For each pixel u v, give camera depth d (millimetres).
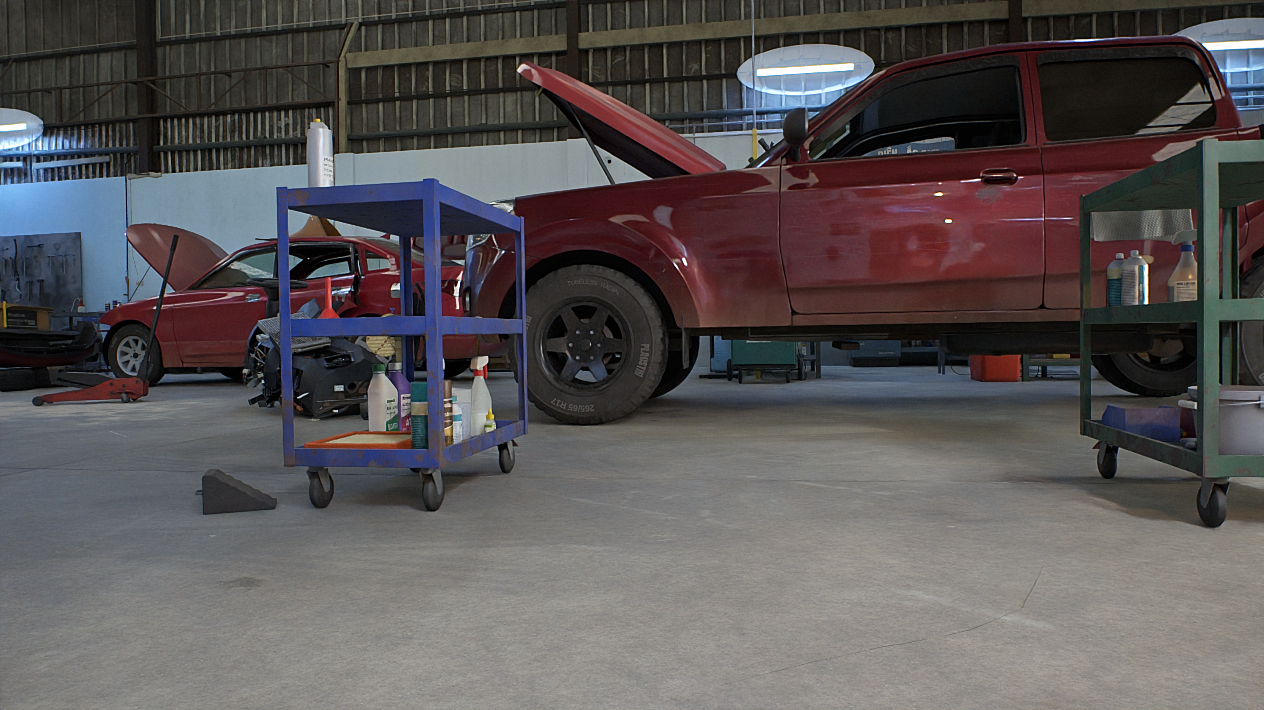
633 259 3996
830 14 10433
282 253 2102
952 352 4293
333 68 11849
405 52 11407
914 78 3898
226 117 12168
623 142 5443
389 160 11483
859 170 3827
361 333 2077
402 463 2069
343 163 11527
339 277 7619
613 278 4002
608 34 10921
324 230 8378
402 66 11671
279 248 2103
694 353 5533
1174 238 2311
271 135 12052
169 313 8087
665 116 10905
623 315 4004
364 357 4701
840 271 3835
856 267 3819
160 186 12107
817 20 10463
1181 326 3978
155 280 12168
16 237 12523
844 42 10648
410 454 2064
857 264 3817
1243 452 1768
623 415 4070
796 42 10748
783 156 4016
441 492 2149
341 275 7663
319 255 9256
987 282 3714
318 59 11884
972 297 3743
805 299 3891
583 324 4083
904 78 3908
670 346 4677
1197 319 1749
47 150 12529
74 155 12600
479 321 2335
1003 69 4302
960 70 3865
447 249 8530
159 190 12112
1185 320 1812
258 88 12029
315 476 2164
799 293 3890
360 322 2076
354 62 11539
